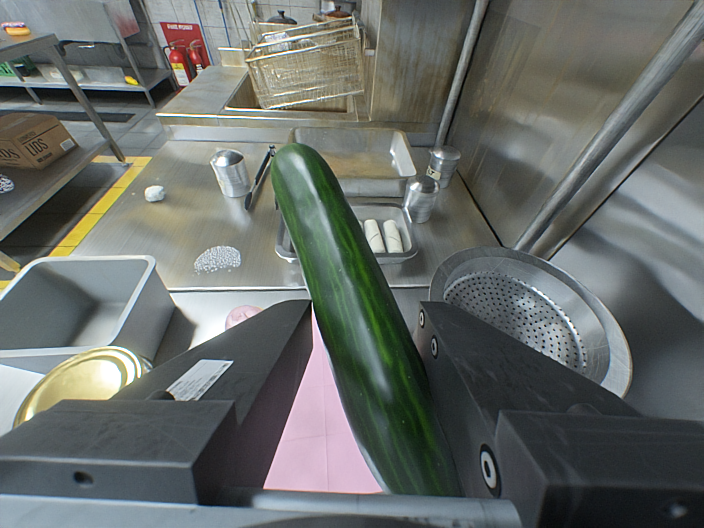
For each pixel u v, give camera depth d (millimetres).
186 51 2804
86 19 2276
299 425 329
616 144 333
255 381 65
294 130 720
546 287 345
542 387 63
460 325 94
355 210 564
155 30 2849
